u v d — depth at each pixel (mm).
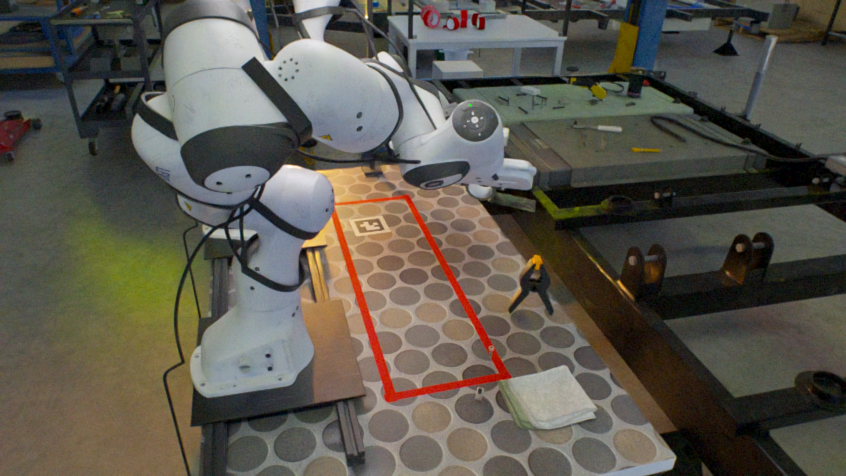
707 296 1856
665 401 1656
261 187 868
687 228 3414
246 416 1010
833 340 2578
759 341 2556
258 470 957
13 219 3256
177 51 625
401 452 997
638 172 2774
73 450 1958
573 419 1059
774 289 1919
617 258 3106
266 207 915
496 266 1502
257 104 624
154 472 1895
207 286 2775
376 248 1558
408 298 1372
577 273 2086
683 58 7060
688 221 3489
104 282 2776
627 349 1820
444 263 1506
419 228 1657
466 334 1267
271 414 1059
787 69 6756
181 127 617
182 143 622
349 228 1645
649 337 1700
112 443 1987
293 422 1045
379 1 7007
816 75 6561
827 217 3591
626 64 4998
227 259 1444
